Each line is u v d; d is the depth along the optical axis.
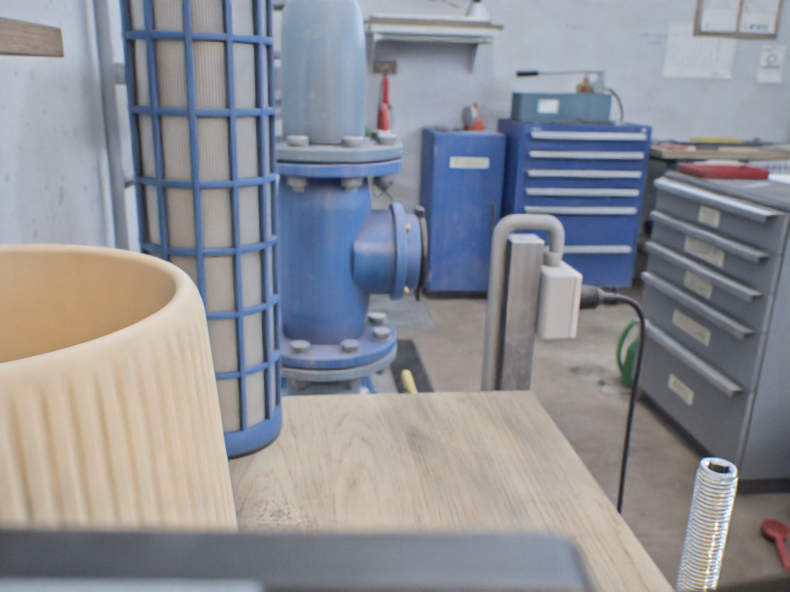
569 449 0.707
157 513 0.314
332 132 0.923
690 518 0.382
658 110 4.145
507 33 3.913
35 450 0.265
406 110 3.975
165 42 0.557
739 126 4.233
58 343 0.457
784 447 2.074
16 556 0.052
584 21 3.942
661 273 2.500
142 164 0.605
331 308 0.984
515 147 3.585
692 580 0.385
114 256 0.426
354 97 0.928
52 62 1.001
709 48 4.069
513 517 0.594
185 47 0.552
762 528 1.920
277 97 3.872
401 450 0.696
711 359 2.195
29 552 0.052
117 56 1.348
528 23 3.910
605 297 0.931
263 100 0.601
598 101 3.736
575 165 3.570
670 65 4.073
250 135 0.602
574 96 3.713
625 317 3.705
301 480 0.639
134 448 0.297
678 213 2.382
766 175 2.333
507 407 0.794
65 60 1.056
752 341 1.992
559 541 0.054
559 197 3.612
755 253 1.925
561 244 0.899
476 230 3.777
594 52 4.000
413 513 0.596
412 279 1.005
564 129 3.508
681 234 2.364
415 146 4.042
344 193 0.946
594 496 0.628
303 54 0.900
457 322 3.553
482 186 3.708
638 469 2.248
